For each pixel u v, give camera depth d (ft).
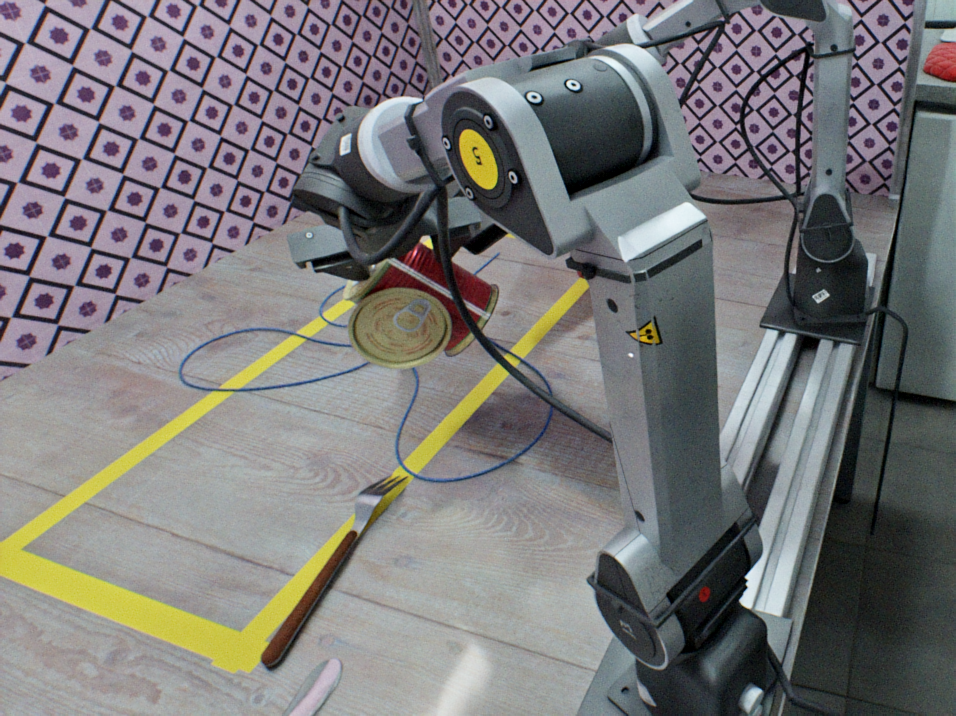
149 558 2.017
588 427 1.688
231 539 2.084
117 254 2.974
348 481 2.290
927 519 5.321
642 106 1.063
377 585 1.975
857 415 4.935
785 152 4.294
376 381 2.712
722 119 4.298
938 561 5.011
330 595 1.943
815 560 2.103
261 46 3.470
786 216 4.002
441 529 2.144
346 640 1.835
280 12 3.540
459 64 4.607
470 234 2.090
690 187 1.130
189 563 2.009
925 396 6.517
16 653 1.761
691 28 2.358
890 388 6.357
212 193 3.345
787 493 2.144
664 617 1.253
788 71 4.039
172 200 3.166
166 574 1.975
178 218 3.205
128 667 1.747
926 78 5.052
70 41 2.686
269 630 1.848
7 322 2.627
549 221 0.932
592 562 2.063
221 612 1.886
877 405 6.396
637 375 1.064
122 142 2.925
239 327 2.975
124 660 1.762
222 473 2.298
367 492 2.167
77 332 2.868
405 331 2.233
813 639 4.488
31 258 2.672
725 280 3.407
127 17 2.868
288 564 2.020
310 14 3.711
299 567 2.013
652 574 1.260
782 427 2.564
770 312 2.926
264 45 3.484
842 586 4.819
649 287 0.983
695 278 1.062
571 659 1.814
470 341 2.341
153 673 1.738
